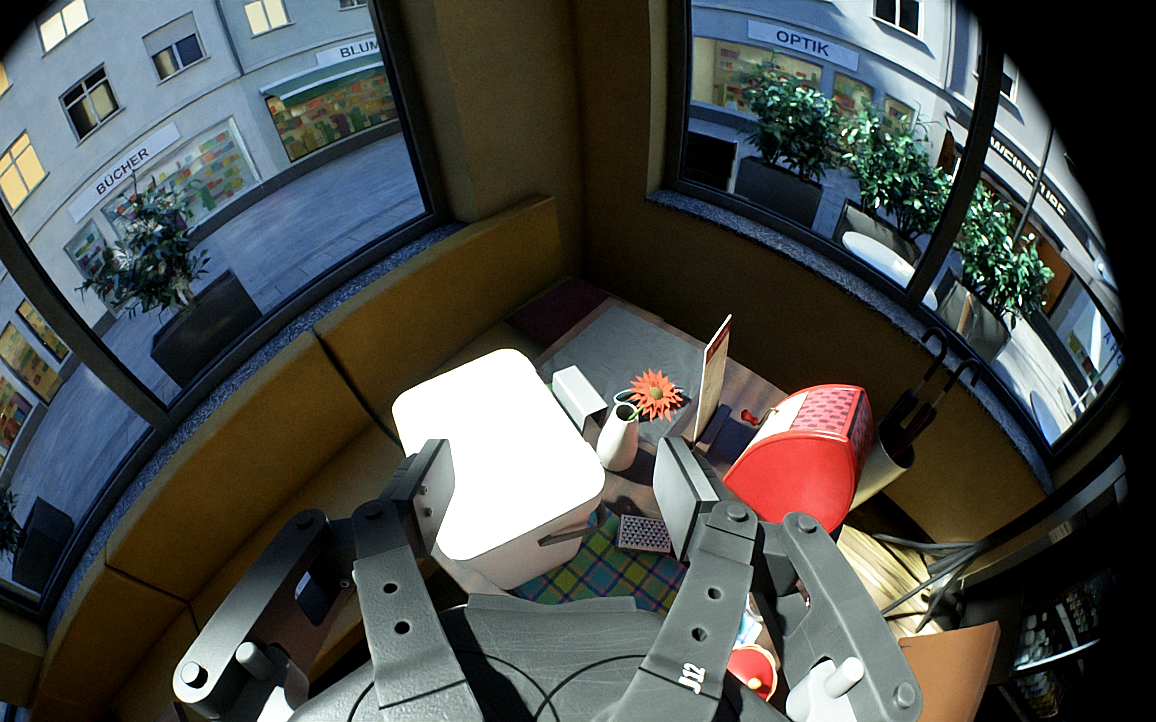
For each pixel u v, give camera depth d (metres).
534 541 0.306
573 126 1.030
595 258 1.557
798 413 0.381
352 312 0.849
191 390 0.791
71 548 0.546
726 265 1.086
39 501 1.251
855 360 0.865
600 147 1.082
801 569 0.056
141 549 0.620
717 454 0.561
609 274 1.569
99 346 0.501
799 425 0.360
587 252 1.565
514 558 0.346
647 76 0.724
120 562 0.565
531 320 1.111
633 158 1.030
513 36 0.632
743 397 0.614
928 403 0.623
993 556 0.427
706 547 0.065
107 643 0.540
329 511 0.924
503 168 0.977
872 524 1.006
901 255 1.533
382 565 0.062
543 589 0.490
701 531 0.078
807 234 0.847
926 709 0.185
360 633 0.783
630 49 0.668
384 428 1.151
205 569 0.816
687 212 1.031
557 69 0.804
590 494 0.288
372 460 0.997
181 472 0.663
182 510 0.699
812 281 0.846
